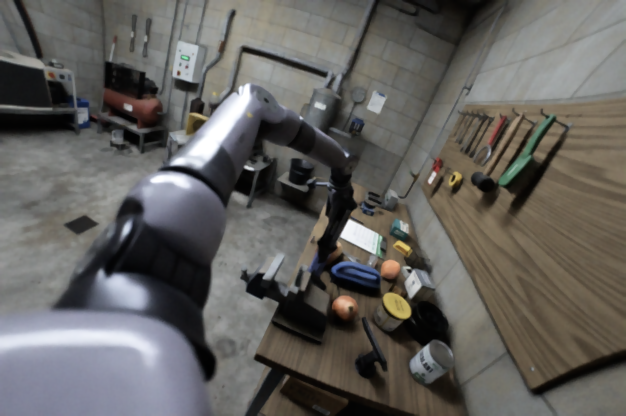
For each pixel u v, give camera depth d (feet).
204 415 0.241
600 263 1.308
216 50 8.706
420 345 2.359
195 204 0.678
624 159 1.407
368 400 1.708
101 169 7.575
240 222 8.065
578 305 1.330
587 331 1.241
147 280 0.465
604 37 1.974
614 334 1.149
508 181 2.169
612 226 1.324
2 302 3.394
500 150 2.554
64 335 0.232
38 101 7.232
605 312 1.205
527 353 1.508
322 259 2.408
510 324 1.764
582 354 1.223
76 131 8.836
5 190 5.234
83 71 9.277
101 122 10.401
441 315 2.591
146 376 0.233
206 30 8.444
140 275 0.475
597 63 1.913
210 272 0.687
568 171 1.751
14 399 0.186
